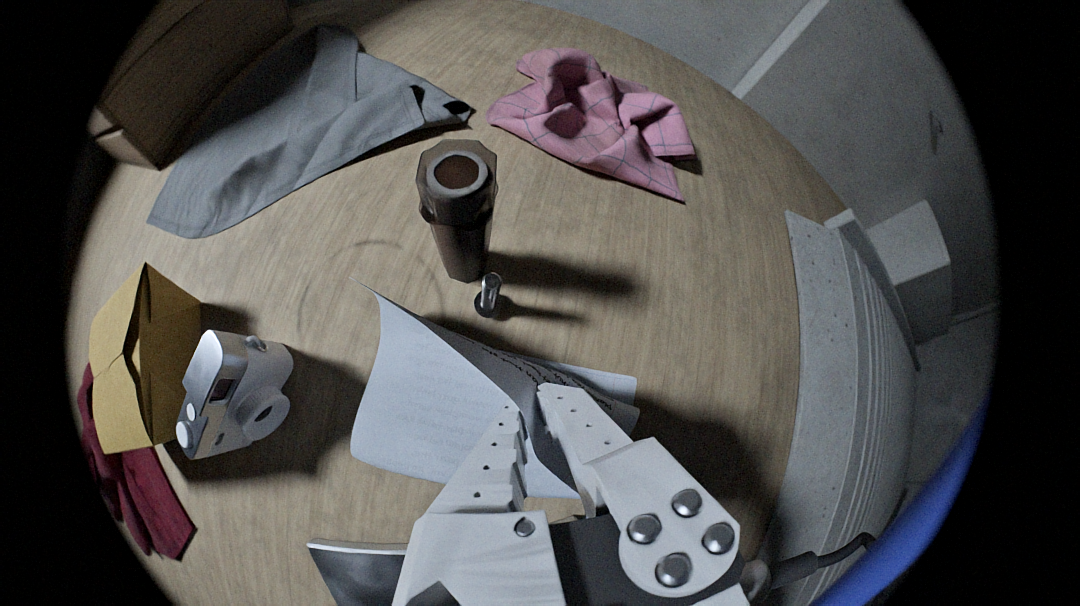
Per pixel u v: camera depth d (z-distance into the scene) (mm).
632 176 184
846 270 199
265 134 149
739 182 238
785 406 173
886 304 252
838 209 351
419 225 155
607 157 171
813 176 343
